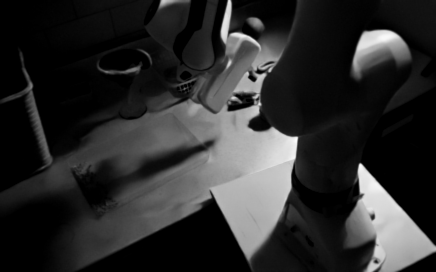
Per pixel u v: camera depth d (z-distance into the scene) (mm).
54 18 1137
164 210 892
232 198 875
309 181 688
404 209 1838
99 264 814
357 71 545
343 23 493
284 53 550
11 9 1059
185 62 778
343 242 696
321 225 706
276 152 1007
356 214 711
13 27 1088
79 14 1170
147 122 1070
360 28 498
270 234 802
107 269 964
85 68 1257
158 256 1099
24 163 955
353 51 508
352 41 502
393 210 826
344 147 637
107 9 1208
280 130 562
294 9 1580
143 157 1018
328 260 708
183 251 1182
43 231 862
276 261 757
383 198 851
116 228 862
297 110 523
